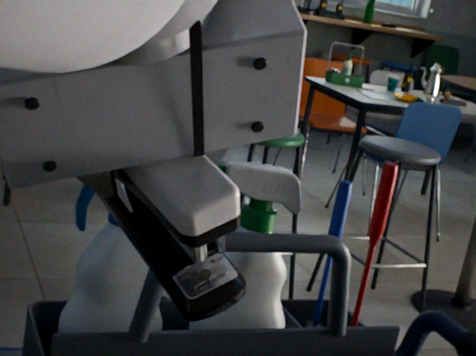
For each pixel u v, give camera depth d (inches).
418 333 37.04
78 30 6.54
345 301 29.15
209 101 13.67
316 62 221.43
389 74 206.86
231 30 12.94
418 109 173.22
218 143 14.61
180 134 14.14
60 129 13.27
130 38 7.32
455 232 196.53
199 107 13.56
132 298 27.88
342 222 32.86
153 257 16.58
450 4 299.29
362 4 290.93
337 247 28.26
